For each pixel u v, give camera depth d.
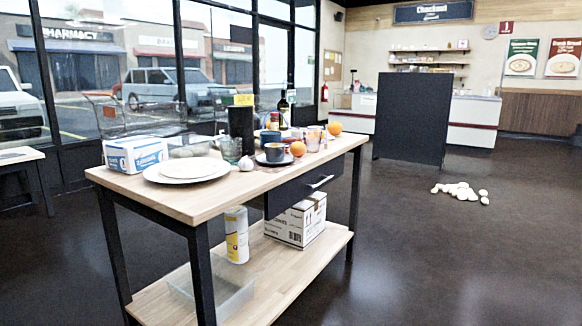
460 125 4.577
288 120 1.748
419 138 3.645
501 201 2.673
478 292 1.505
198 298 0.776
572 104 5.265
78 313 1.355
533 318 1.312
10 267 1.672
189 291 1.234
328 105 7.400
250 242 1.627
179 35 3.644
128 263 1.764
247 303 1.172
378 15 6.968
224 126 4.585
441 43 6.354
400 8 6.635
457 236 2.078
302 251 1.543
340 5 7.137
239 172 0.979
